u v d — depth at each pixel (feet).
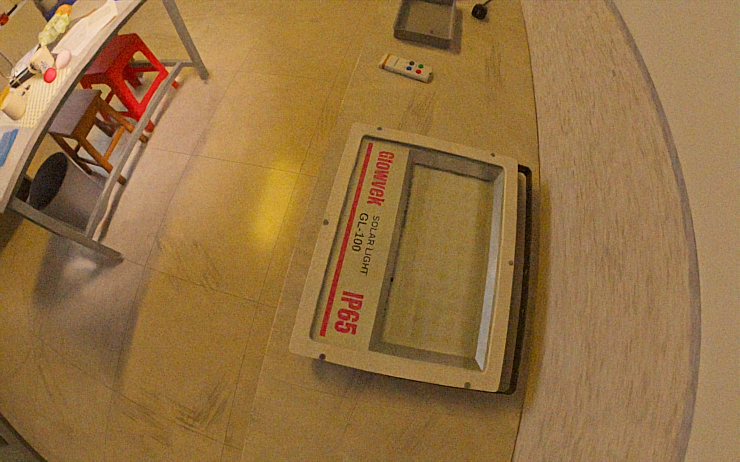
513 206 1.498
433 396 1.339
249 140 4.831
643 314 0.762
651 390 0.630
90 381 3.426
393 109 1.860
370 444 1.258
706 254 0.455
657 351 0.659
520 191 1.704
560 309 1.268
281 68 5.397
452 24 2.056
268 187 4.558
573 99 1.429
